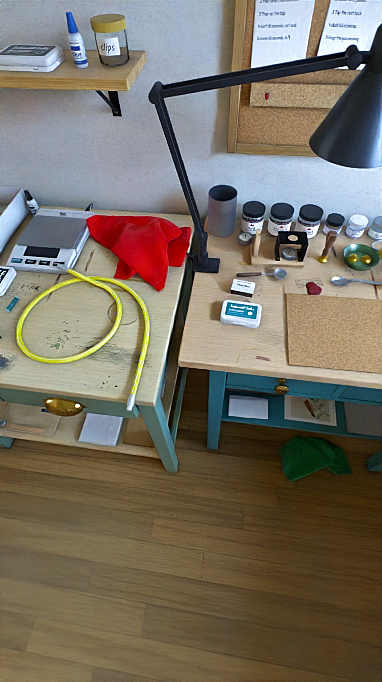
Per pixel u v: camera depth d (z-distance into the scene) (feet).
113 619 3.370
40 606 3.443
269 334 2.342
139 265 2.654
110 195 3.171
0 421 3.799
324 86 2.171
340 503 3.918
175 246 2.692
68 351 2.303
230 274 2.688
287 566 3.585
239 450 4.297
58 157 2.923
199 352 2.272
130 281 2.671
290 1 1.892
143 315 2.469
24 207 3.142
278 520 3.834
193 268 2.701
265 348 2.277
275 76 1.589
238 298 2.540
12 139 2.846
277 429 4.441
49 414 3.915
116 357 2.265
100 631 3.320
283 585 3.492
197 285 2.628
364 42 1.989
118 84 1.944
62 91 2.481
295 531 3.768
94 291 2.619
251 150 2.587
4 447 4.362
